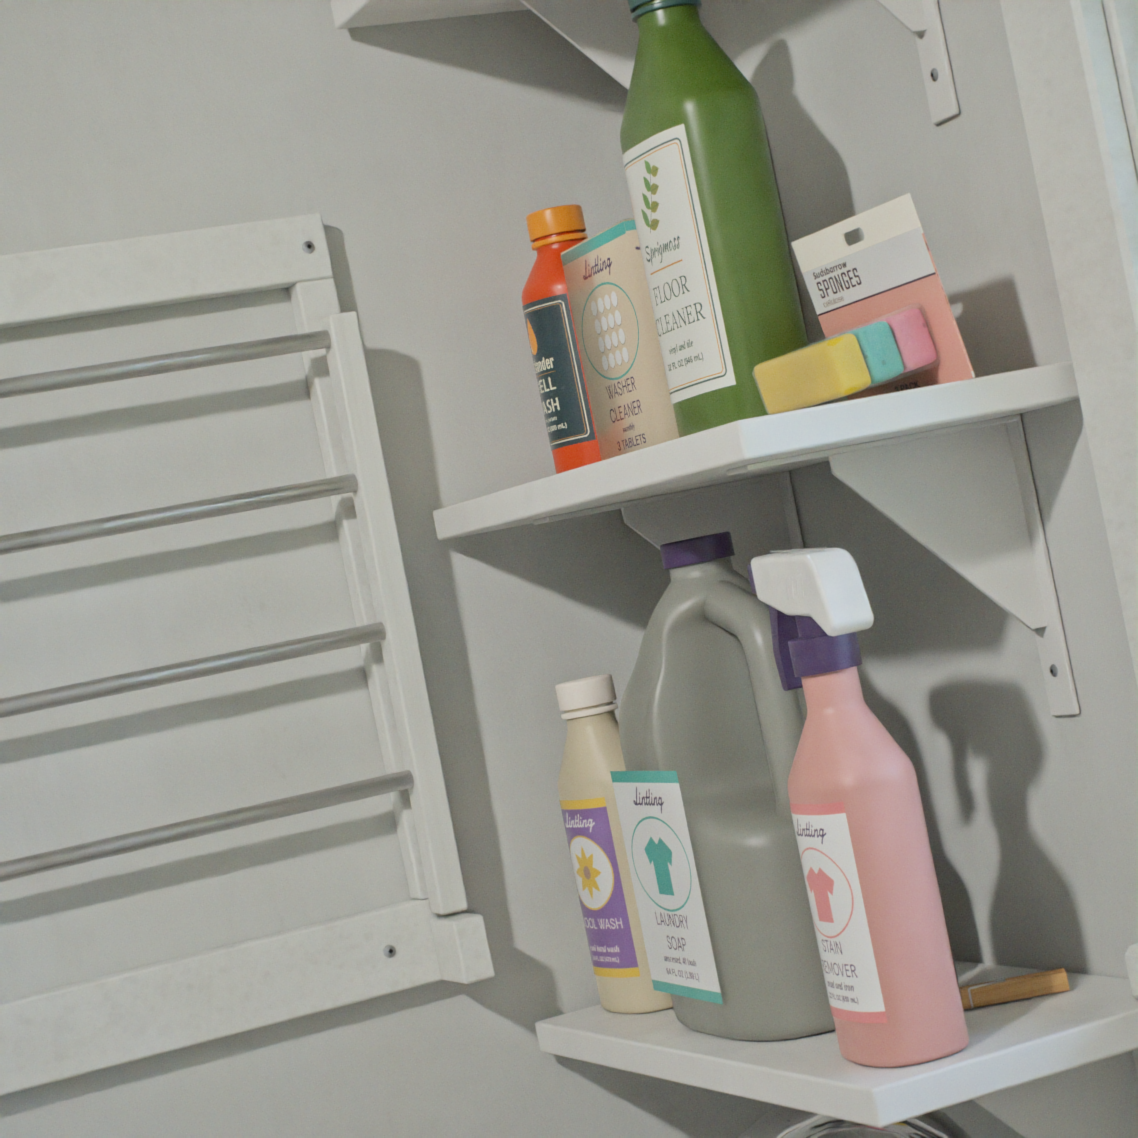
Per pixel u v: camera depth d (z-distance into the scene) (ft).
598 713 5.214
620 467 4.496
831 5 4.873
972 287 4.621
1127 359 4.157
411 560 5.362
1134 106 4.123
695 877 4.687
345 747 5.276
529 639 5.450
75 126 5.160
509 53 5.537
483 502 5.083
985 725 4.842
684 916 4.771
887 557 5.050
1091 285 4.207
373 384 5.360
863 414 4.172
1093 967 4.664
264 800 5.202
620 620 5.534
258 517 5.243
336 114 5.375
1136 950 4.286
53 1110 4.993
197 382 5.215
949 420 4.235
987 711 4.827
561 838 5.442
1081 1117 4.527
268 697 5.221
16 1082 4.908
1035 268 4.439
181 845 5.129
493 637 5.419
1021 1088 4.485
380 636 5.177
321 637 5.131
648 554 5.571
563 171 5.564
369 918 5.202
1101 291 4.186
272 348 5.113
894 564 5.032
